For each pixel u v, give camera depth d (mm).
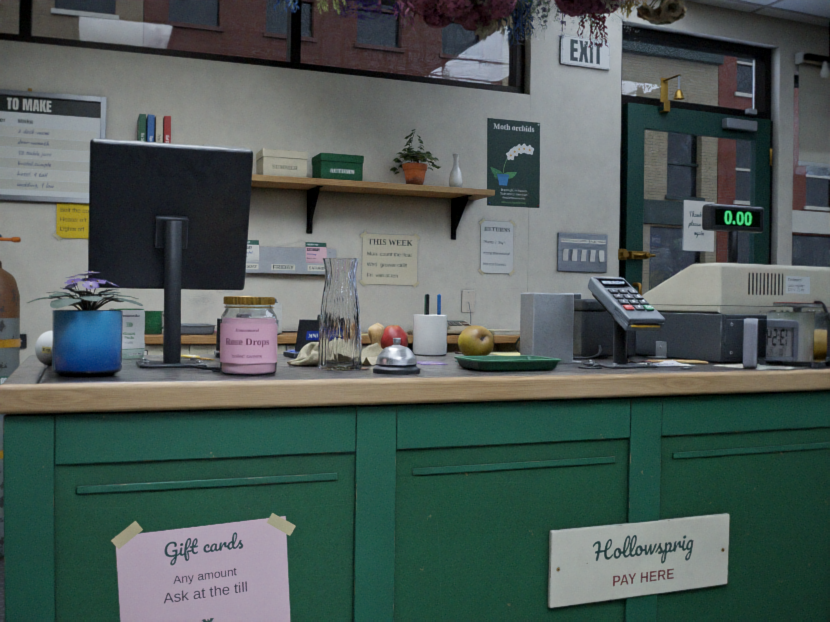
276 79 3998
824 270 2053
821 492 1792
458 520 1499
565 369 1690
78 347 1355
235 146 3751
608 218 4643
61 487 1271
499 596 1530
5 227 3606
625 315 1704
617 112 4650
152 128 3634
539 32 4474
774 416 1734
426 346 2067
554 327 1851
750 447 1721
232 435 1353
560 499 1569
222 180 1666
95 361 1364
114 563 1299
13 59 3601
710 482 1688
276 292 4020
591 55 4570
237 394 1336
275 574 1384
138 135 3653
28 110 3619
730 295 1953
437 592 1488
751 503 1726
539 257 4501
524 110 4453
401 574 1463
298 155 3848
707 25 4851
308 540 1405
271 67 3988
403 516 1463
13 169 3604
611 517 1609
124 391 1277
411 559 1469
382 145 4186
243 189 1685
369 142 4163
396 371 1515
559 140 4528
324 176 3893
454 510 1495
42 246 3659
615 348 1785
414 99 4239
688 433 1659
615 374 1585
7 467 1238
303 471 1400
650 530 1628
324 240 4095
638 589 1621
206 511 1347
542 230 4503
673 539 1647
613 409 1598
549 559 1559
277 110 4003
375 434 1435
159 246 1642
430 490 1479
